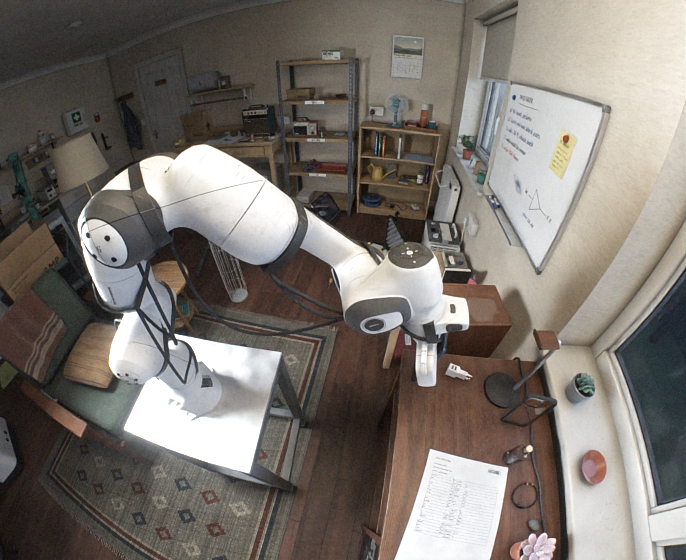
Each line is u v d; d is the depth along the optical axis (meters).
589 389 0.498
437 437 0.583
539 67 0.744
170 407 0.670
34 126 1.656
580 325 0.623
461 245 1.902
